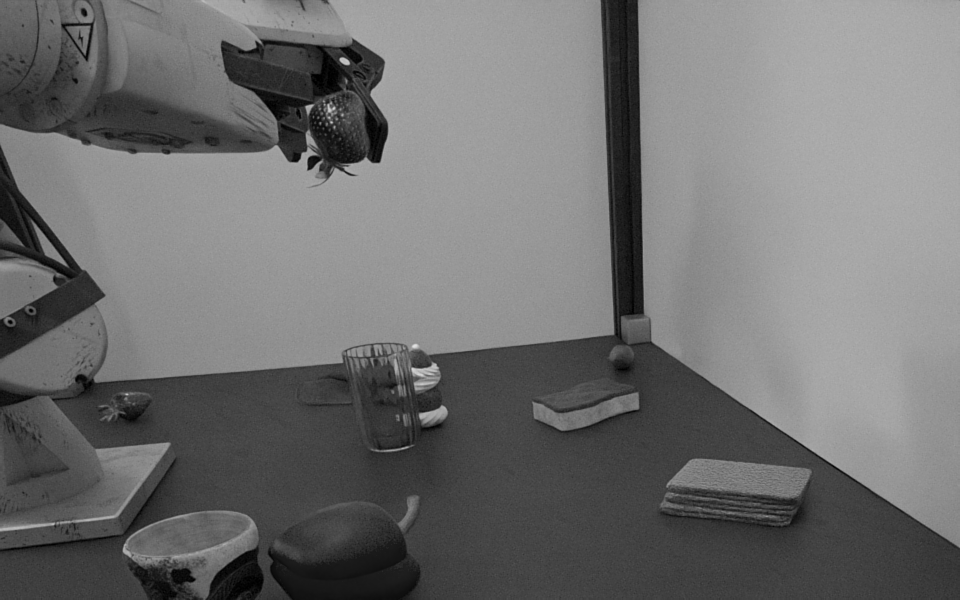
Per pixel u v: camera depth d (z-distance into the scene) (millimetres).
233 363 1222
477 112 1154
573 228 1241
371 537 537
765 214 822
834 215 698
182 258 1154
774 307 828
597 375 1105
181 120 380
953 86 545
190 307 1181
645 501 711
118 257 1140
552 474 784
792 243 775
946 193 561
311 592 530
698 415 919
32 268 596
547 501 725
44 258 598
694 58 948
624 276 1247
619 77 1138
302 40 579
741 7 820
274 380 1174
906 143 596
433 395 922
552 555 628
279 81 416
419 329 1254
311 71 607
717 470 700
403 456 857
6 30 313
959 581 556
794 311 788
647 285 1240
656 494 723
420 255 1212
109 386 1177
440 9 1100
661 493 725
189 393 1128
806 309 764
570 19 1135
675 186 1062
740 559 603
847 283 691
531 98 1161
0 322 588
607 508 703
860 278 671
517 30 1127
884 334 649
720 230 937
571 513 698
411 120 1142
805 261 755
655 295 1208
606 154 1210
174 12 363
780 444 816
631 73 1139
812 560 594
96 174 1099
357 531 534
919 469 629
